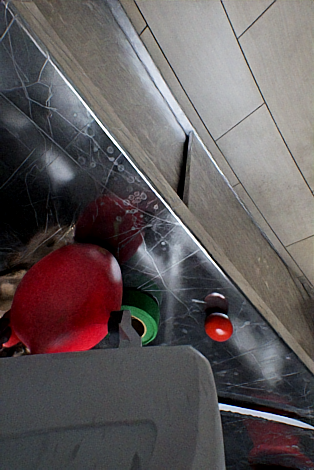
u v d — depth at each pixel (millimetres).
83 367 130
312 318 838
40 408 113
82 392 118
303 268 1294
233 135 989
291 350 299
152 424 107
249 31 835
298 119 943
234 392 361
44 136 195
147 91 638
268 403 362
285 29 827
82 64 352
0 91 183
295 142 983
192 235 229
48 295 170
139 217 224
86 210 227
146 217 223
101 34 517
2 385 125
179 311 288
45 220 238
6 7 160
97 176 207
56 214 233
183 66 894
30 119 190
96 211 226
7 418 111
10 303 227
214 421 101
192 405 108
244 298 264
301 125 952
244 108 939
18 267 277
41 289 172
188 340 314
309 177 1047
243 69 882
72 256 191
